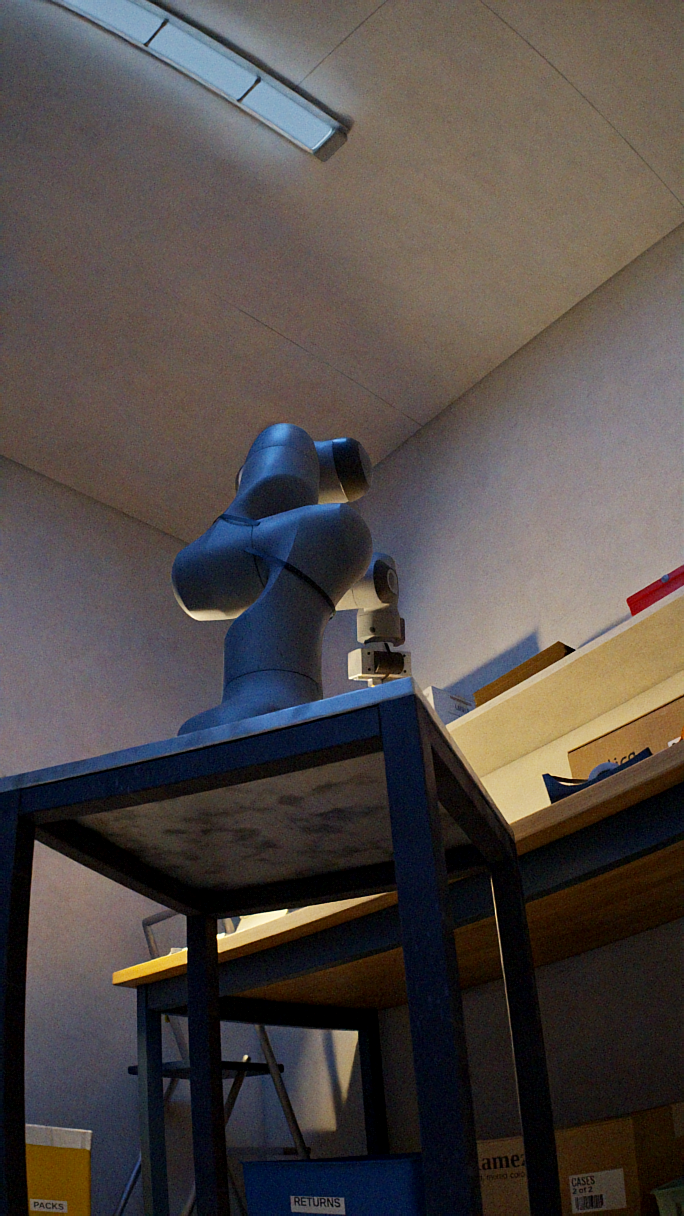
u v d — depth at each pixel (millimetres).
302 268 2337
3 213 2056
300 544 970
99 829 822
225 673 917
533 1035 766
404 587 2632
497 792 2044
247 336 2524
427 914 535
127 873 862
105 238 2181
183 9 1630
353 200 2159
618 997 1553
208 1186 776
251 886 986
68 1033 1946
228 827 828
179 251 2250
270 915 1802
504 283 2412
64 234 2149
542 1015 1674
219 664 3070
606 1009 1561
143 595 2978
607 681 1763
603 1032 1540
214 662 3058
